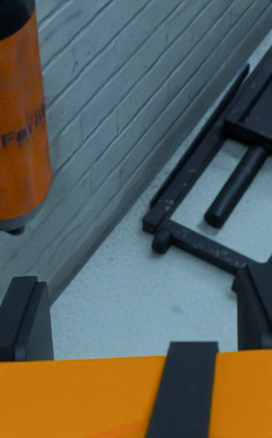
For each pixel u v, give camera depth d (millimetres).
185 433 76
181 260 1802
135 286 1778
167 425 78
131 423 85
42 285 173
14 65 957
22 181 1123
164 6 1604
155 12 1582
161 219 1825
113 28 1469
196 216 1868
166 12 1624
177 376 91
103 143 1652
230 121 1912
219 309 1714
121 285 1785
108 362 101
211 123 1966
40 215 1563
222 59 2019
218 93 2087
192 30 1776
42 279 1704
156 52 1669
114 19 1456
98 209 1781
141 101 1715
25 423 88
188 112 1979
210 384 87
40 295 167
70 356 1697
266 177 1908
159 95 1781
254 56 2161
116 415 87
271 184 1893
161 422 79
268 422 81
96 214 1785
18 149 1070
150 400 89
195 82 1930
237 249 1798
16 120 1028
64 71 1393
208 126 1955
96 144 1627
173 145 1992
